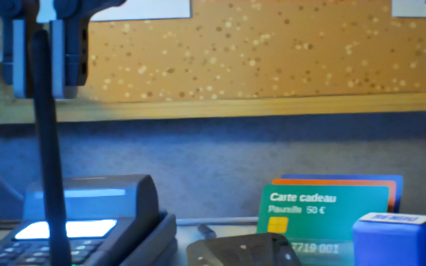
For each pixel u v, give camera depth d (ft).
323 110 2.695
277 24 2.693
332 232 2.300
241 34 2.727
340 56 2.656
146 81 2.831
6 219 3.090
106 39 2.847
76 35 1.732
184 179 2.893
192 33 2.768
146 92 2.837
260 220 2.378
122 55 2.840
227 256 2.073
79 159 2.983
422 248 1.893
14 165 3.052
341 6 2.634
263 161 2.814
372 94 2.649
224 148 2.842
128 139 2.925
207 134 2.850
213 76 2.770
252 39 2.720
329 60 2.667
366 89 2.650
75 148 2.981
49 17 2.885
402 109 2.631
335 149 2.747
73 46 1.733
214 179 2.866
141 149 2.918
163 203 2.925
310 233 2.319
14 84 1.742
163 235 2.396
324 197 2.340
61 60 1.724
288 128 2.776
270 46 2.708
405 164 2.696
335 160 2.752
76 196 2.339
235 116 2.772
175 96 2.813
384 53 2.620
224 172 2.853
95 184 2.348
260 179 2.825
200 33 2.761
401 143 2.690
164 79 2.814
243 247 2.117
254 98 2.747
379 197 2.290
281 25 2.690
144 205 2.355
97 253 2.083
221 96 2.772
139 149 2.920
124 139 2.929
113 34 2.838
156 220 2.447
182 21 2.771
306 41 2.677
